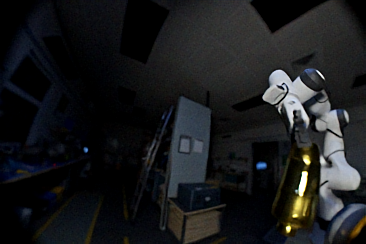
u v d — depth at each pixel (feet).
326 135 1.403
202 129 7.383
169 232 4.452
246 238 4.077
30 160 2.588
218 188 4.921
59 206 3.424
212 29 4.012
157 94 9.943
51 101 4.585
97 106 13.210
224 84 7.574
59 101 5.414
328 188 1.023
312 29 2.690
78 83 7.267
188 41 4.745
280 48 4.064
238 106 10.197
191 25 3.943
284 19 2.807
